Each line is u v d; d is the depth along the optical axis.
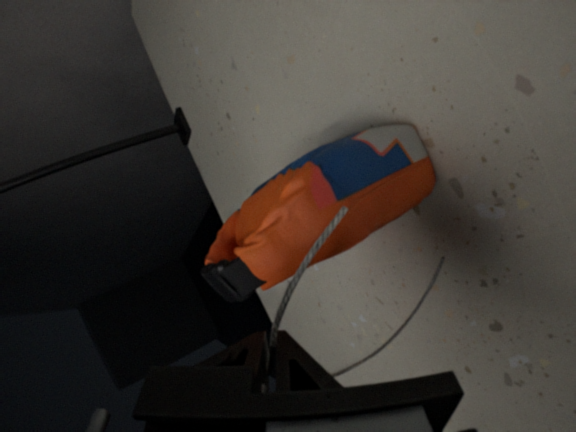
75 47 0.723
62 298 4.655
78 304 6.686
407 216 0.220
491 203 0.160
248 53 0.313
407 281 0.244
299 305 0.458
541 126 0.122
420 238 0.217
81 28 0.678
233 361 0.103
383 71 0.189
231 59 0.347
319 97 0.251
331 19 0.205
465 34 0.136
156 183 2.053
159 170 1.870
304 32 0.233
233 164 0.464
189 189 2.575
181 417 0.067
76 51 0.738
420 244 0.219
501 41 0.122
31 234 1.693
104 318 6.882
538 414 0.167
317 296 0.396
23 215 1.419
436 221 0.199
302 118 0.281
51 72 0.751
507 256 0.161
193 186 2.551
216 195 0.597
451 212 0.187
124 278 6.246
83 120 1.038
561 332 0.141
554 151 0.121
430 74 0.163
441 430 0.075
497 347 0.185
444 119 0.167
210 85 0.426
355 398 0.068
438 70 0.157
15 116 0.810
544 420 0.164
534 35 0.109
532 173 0.134
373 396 0.068
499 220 0.159
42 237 1.837
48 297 3.933
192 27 0.403
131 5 0.699
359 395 0.069
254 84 0.327
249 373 0.078
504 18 0.116
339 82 0.225
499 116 0.139
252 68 0.318
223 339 7.651
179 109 0.578
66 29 0.653
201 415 0.067
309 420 0.067
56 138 1.038
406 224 0.224
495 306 0.178
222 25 0.334
